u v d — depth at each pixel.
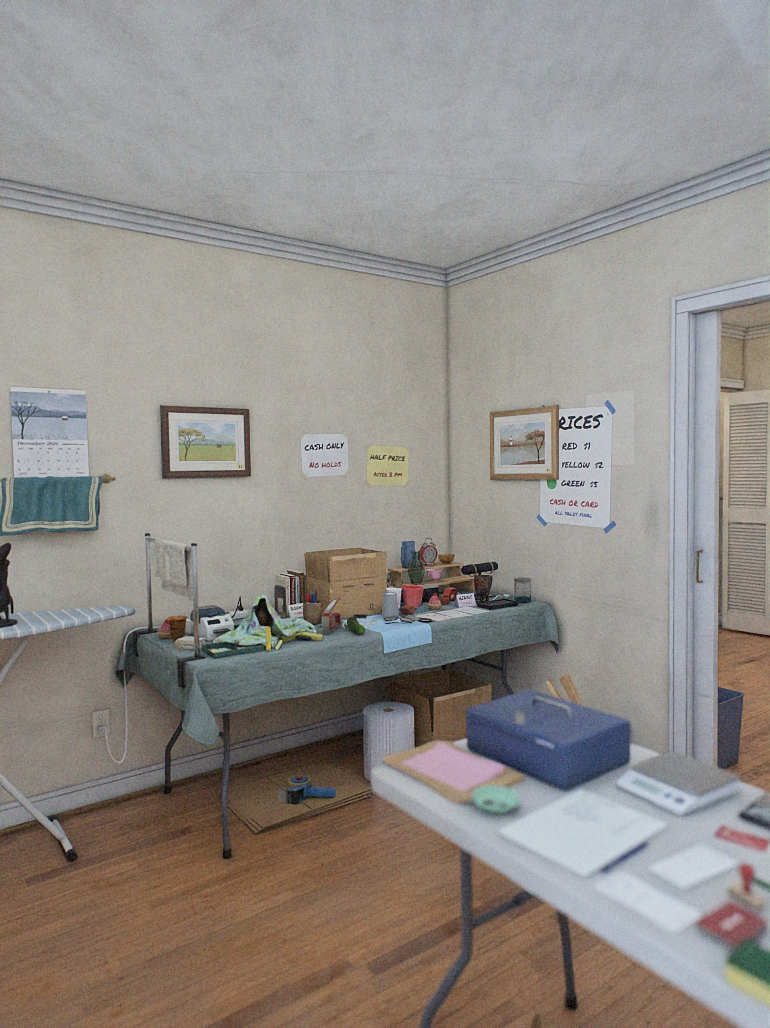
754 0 1.752
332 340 3.669
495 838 1.315
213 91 2.118
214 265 3.286
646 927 1.060
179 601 3.242
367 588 3.325
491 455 3.831
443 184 2.828
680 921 1.070
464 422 4.030
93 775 3.050
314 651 2.751
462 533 4.084
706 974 0.966
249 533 3.433
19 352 2.830
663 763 1.551
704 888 1.156
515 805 1.406
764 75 2.087
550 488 3.535
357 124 2.329
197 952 2.120
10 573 2.838
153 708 3.190
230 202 2.985
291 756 3.537
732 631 6.033
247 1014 1.878
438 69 2.018
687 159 2.642
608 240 3.204
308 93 2.135
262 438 3.456
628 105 2.239
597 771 1.558
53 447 2.907
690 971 0.983
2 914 2.323
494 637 3.318
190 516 3.259
